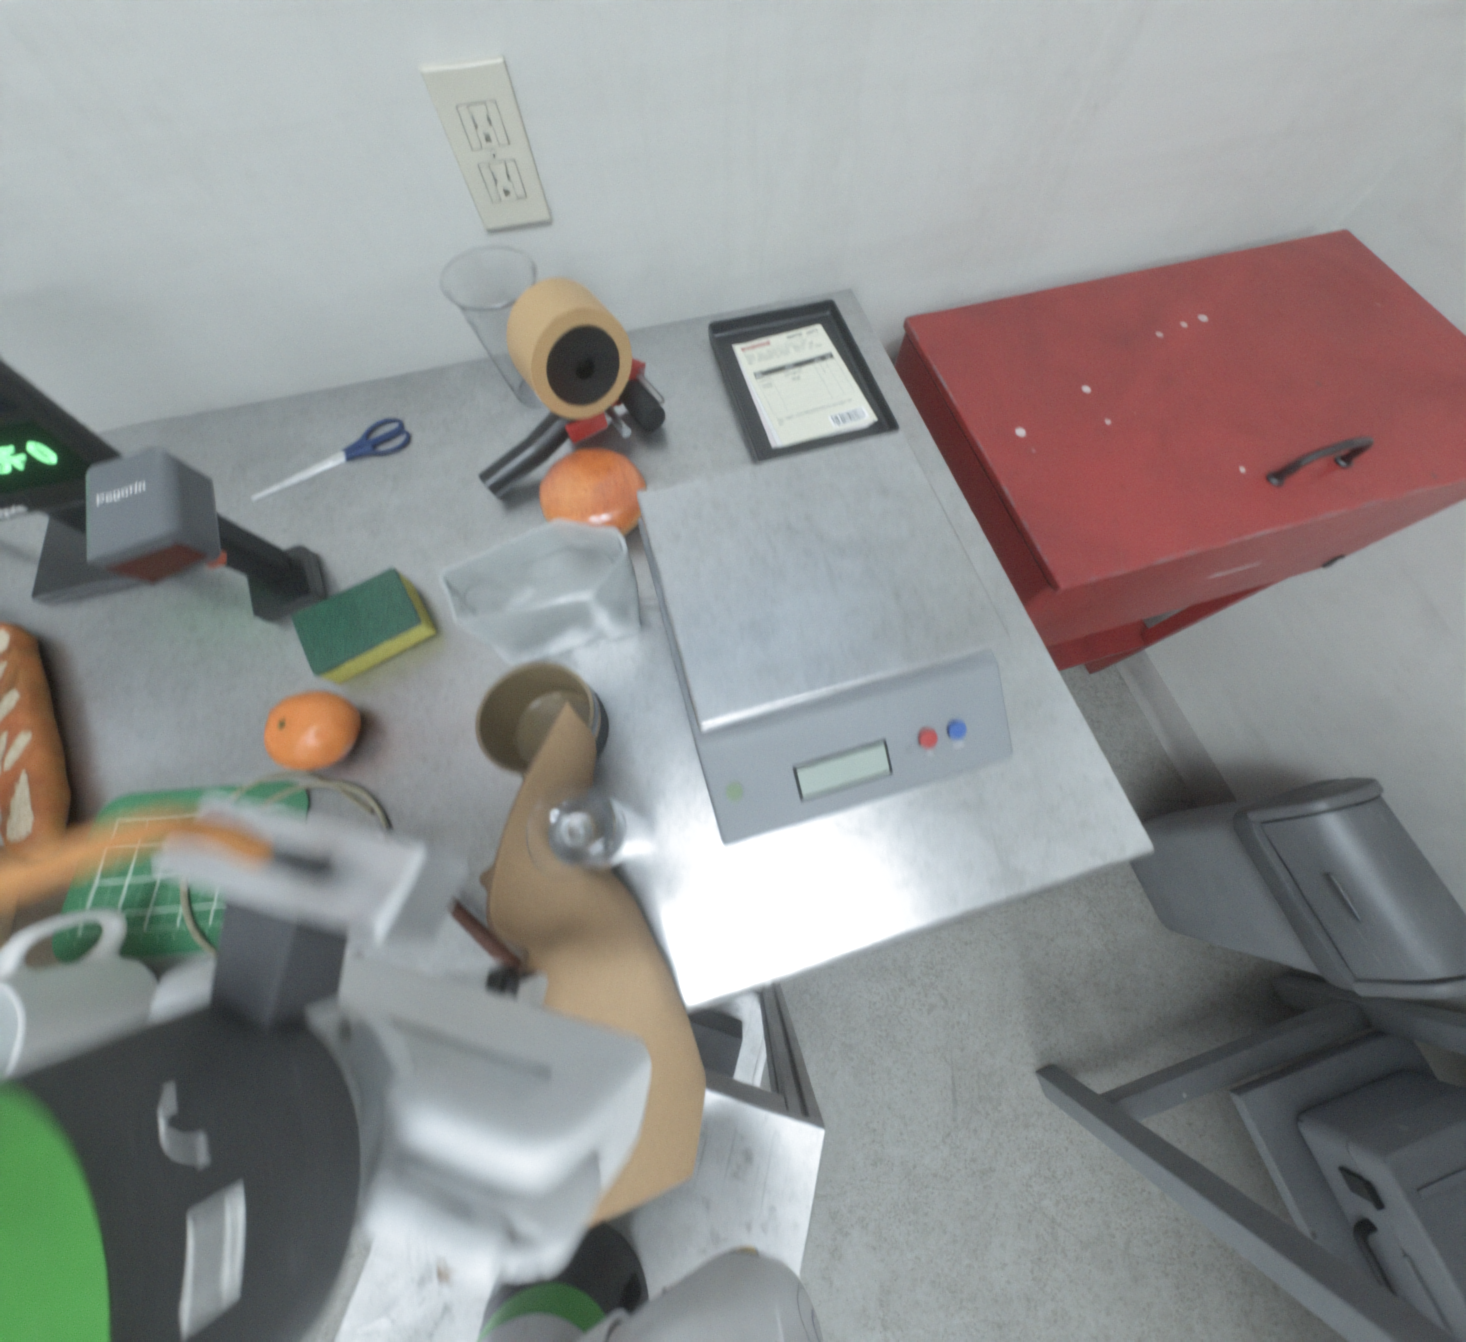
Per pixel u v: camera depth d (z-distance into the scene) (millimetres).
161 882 407
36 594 487
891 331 762
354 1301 468
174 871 152
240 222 459
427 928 151
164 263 469
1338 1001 1038
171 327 513
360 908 139
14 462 404
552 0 396
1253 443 619
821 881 415
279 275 500
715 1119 518
